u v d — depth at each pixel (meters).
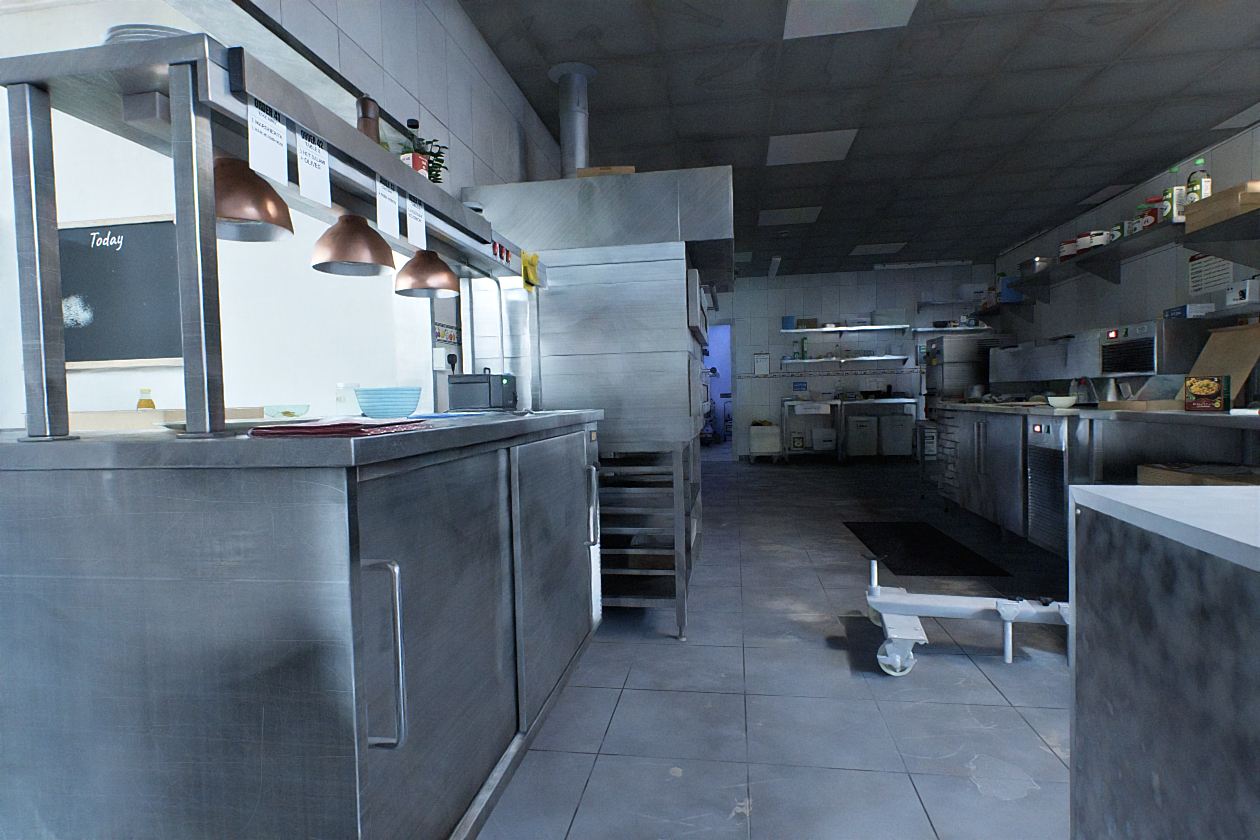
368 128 1.416
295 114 1.006
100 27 2.984
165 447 0.878
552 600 1.817
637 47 3.260
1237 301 2.765
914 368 9.383
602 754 1.823
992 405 4.108
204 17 1.605
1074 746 0.878
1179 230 3.119
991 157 4.949
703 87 3.701
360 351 2.843
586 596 2.222
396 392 1.458
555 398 2.682
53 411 0.947
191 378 0.896
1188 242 2.897
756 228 6.864
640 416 2.629
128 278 2.993
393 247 1.946
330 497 0.864
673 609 3.045
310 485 0.868
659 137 4.396
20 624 0.950
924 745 1.824
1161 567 0.663
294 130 1.035
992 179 5.471
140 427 1.380
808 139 4.497
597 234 2.629
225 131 1.083
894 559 3.827
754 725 1.959
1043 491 3.377
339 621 0.869
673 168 5.000
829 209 6.235
